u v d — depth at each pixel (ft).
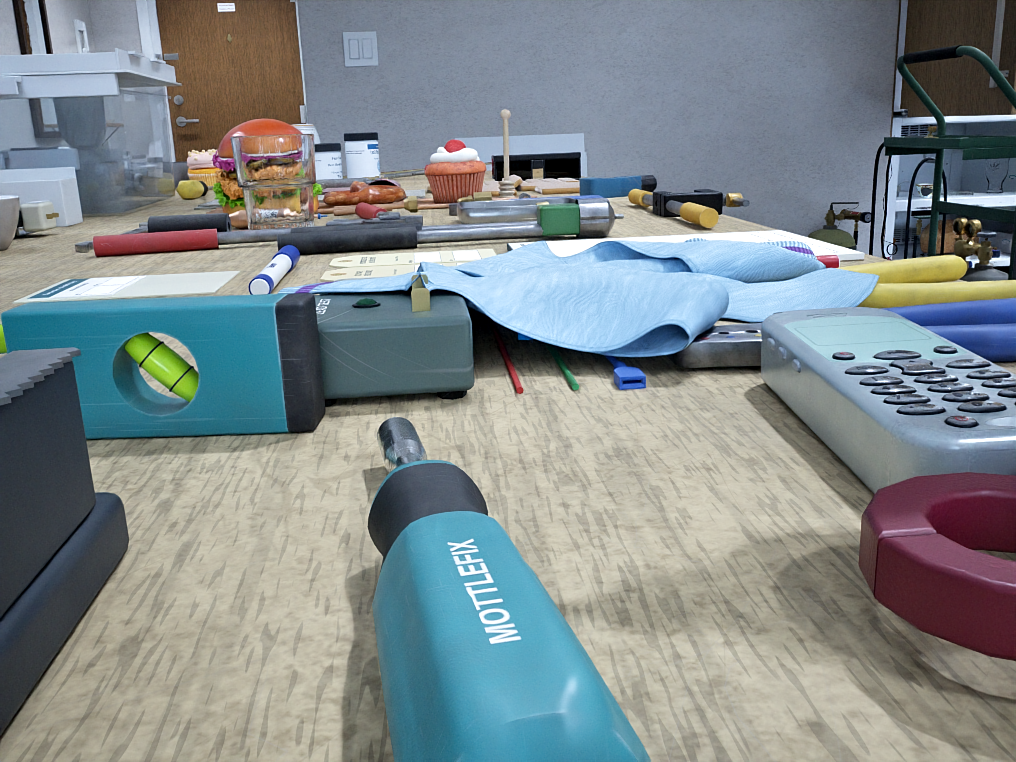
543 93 10.966
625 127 11.165
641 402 1.023
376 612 0.505
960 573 0.474
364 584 0.636
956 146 7.507
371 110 10.820
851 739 0.460
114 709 0.507
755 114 11.281
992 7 9.539
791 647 0.542
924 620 0.492
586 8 10.769
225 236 2.550
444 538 0.503
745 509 0.734
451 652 0.380
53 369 0.569
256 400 0.949
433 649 0.395
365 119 10.840
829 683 0.506
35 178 3.518
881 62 11.273
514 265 1.755
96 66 3.599
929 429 0.676
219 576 0.655
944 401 0.733
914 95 11.118
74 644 0.574
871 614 0.574
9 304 1.801
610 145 11.202
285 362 0.938
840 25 11.110
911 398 0.733
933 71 10.684
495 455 0.876
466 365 1.042
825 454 0.846
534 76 10.906
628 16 10.839
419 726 0.375
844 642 0.545
